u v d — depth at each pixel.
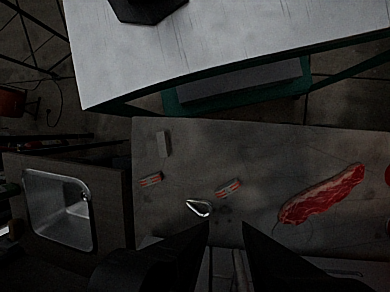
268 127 0.180
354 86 0.886
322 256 0.185
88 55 0.280
